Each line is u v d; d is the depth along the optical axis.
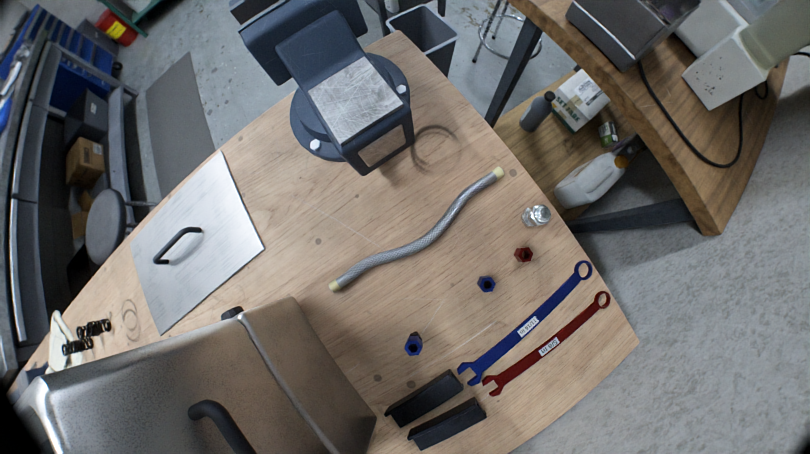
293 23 0.201
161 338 0.279
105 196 0.647
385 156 0.272
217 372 0.126
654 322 0.281
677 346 0.217
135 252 0.309
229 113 1.401
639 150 1.025
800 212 0.171
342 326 0.287
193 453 0.074
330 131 0.217
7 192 0.411
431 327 0.285
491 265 0.300
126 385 0.069
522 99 1.345
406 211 0.318
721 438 0.097
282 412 0.148
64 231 0.925
